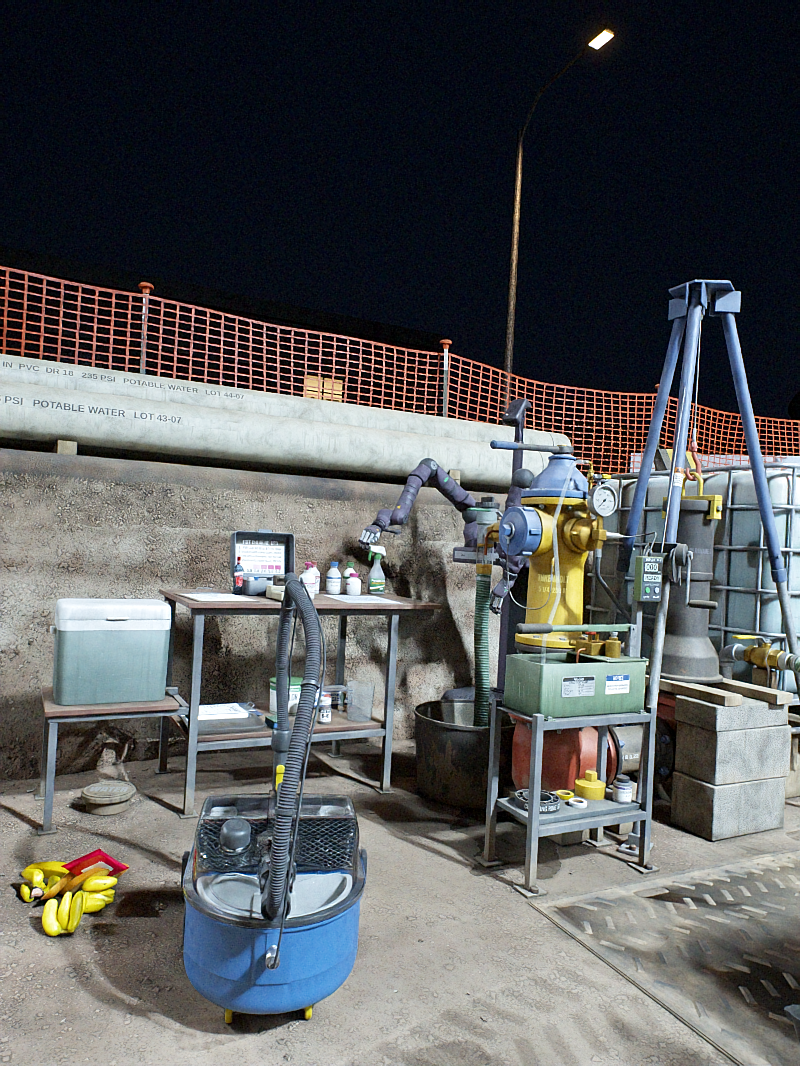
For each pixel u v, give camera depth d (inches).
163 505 146.57
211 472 151.45
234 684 144.02
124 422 154.40
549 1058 59.26
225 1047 58.63
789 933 80.87
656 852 100.96
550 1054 59.74
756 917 84.01
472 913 81.60
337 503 164.31
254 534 130.68
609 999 67.45
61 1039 58.64
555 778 104.32
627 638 98.14
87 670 100.65
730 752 107.38
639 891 89.03
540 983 69.28
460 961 72.15
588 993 68.17
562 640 104.26
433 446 188.28
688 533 118.38
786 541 125.29
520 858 96.61
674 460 111.08
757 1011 66.69
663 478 148.60
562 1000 66.90
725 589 131.55
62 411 149.06
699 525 118.09
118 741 128.71
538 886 88.97
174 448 161.53
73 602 102.89
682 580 118.83
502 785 114.32
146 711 102.39
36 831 97.35
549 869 93.80
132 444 157.67
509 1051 59.80
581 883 90.39
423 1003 65.30
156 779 119.59
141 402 157.61
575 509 105.55
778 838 108.70
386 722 118.66
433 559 173.64
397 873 90.45
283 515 158.63
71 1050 57.48
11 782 114.94
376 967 70.38
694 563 118.07
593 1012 65.45
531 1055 59.48
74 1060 56.44
